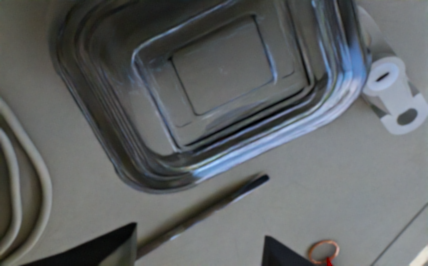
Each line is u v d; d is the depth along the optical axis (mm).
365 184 503
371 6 415
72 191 446
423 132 485
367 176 498
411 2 419
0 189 432
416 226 542
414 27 431
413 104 438
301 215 507
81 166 436
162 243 483
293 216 506
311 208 505
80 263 166
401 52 440
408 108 431
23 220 451
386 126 444
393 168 499
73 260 168
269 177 472
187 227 480
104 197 455
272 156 467
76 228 465
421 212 534
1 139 403
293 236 518
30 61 385
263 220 501
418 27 431
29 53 382
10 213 445
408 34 433
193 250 503
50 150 423
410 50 440
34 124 409
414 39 436
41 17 371
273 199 491
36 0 365
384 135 478
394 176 504
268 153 464
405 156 495
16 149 417
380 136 478
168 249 497
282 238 517
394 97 423
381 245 547
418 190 519
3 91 392
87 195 450
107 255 174
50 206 442
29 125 409
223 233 500
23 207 444
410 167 503
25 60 384
